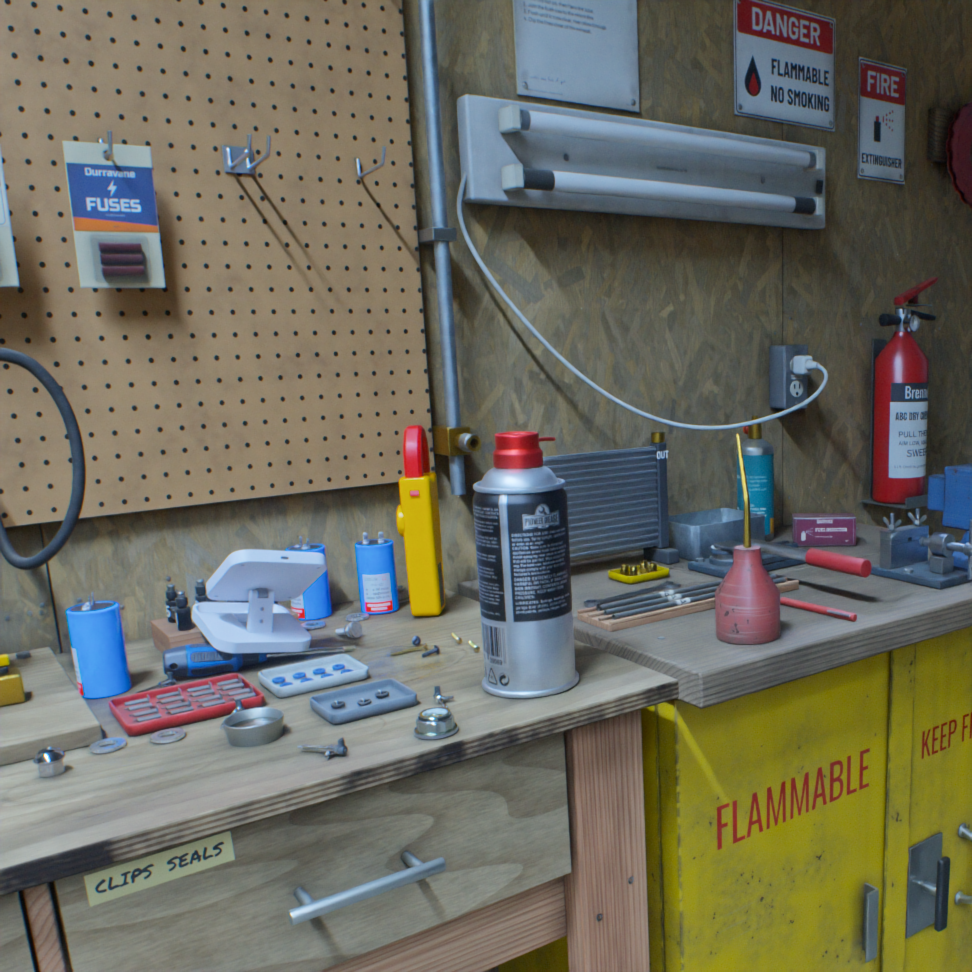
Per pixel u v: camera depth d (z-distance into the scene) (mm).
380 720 997
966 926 1694
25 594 1195
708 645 1226
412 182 1386
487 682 1073
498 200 1461
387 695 1052
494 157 1444
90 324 1171
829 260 1950
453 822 984
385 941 959
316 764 894
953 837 1619
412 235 1400
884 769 1470
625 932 1159
